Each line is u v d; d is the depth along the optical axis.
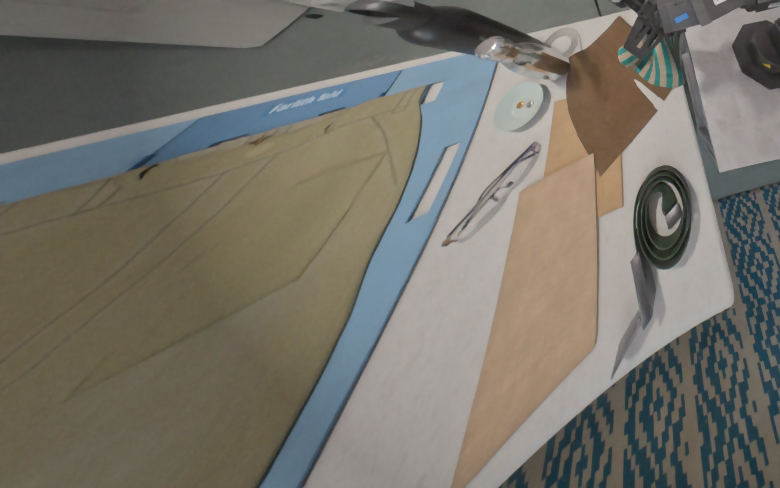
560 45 0.592
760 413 0.760
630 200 0.411
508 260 0.388
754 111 0.500
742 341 0.799
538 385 0.343
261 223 0.443
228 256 0.432
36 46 1.534
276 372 0.379
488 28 0.436
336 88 0.562
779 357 0.790
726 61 0.568
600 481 0.744
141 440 0.378
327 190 0.456
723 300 0.359
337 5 1.578
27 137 1.315
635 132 0.465
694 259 0.375
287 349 0.385
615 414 0.769
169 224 0.467
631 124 0.474
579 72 0.514
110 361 0.408
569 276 0.374
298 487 0.348
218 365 0.391
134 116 1.324
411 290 0.396
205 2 1.412
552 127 0.479
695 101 1.014
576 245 0.386
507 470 0.331
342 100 0.546
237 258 0.428
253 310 0.407
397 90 0.547
